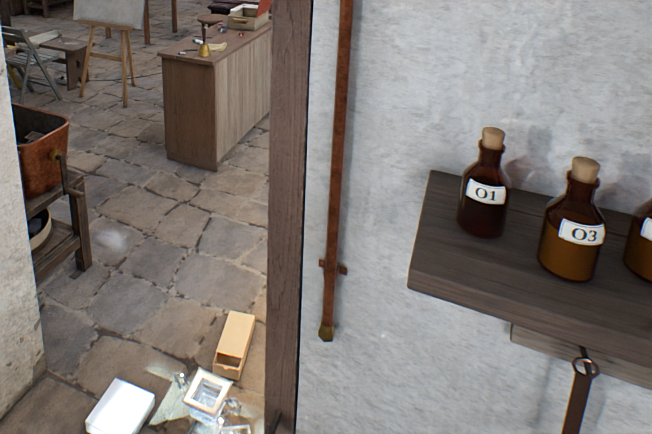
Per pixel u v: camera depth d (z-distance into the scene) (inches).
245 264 103.57
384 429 31.02
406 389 29.57
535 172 23.38
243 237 111.61
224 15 195.38
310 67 27.17
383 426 30.99
